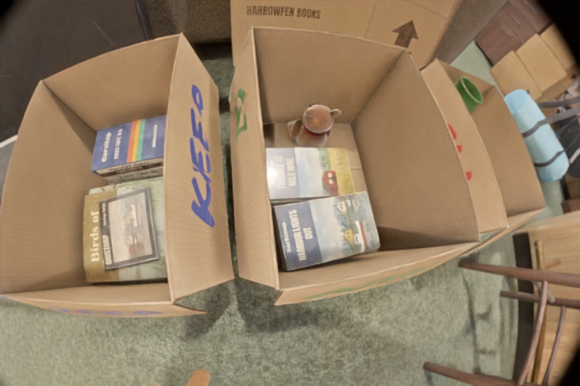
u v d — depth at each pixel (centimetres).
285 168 40.7
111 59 24.5
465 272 52.1
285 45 30.8
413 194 36.4
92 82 27.1
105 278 31.8
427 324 46.9
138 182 39.2
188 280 19.6
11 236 16.6
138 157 36.0
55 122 26.4
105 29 24.8
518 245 55.5
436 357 44.6
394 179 42.1
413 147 34.7
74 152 33.1
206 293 43.8
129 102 35.8
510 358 45.6
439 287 49.9
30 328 32.4
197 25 41.1
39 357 30.6
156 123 38.0
